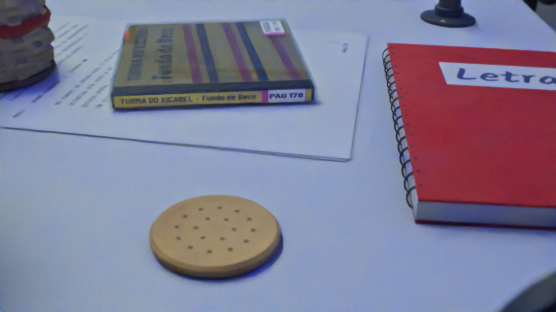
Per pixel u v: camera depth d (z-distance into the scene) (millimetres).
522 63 433
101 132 360
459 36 522
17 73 409
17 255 263
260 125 370
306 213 294
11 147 346
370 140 358
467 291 247
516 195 285
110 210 294
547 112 363
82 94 407
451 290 248
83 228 281
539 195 285
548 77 410
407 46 458
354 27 537
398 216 293
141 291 246
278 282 252
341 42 499
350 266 261
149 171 325
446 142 329
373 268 260
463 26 543
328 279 253
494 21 561
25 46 401
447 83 398
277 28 490
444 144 327
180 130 364
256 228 274
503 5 609
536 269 259
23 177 318
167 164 332
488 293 246
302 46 490
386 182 319
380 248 271
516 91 389
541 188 290
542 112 363
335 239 277
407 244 274
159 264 260
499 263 263
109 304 239
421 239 277
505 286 250
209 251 259
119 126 367
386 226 286
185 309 237
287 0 608
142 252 267
